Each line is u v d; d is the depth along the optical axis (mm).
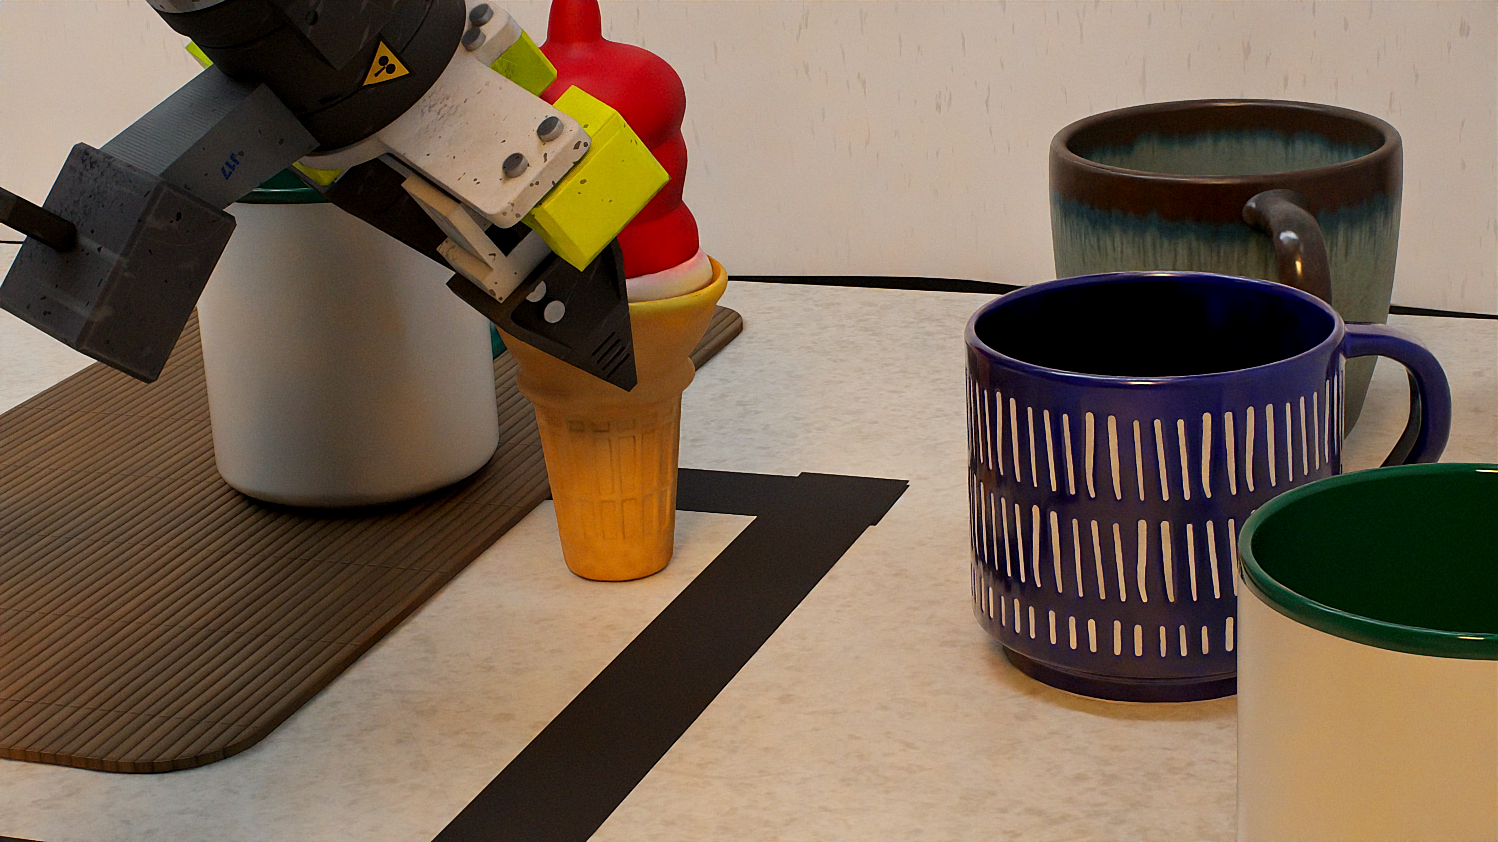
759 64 989
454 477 799
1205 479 628
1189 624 638
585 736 654
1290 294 680
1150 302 702
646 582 742
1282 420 630
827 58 983
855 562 748
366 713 673
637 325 704
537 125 615
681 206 720
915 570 741
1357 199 743
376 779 639
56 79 1087
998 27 959
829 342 934
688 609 723
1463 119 911
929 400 872
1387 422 832
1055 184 772
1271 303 686
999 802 612
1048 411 632
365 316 771
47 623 729
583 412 719
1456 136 913
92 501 815
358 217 719
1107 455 628
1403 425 828
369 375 776
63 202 639
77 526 796
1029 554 648
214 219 628
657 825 610
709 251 1015
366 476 785
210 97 641
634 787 627
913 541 760
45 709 677
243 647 707
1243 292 691
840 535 766
